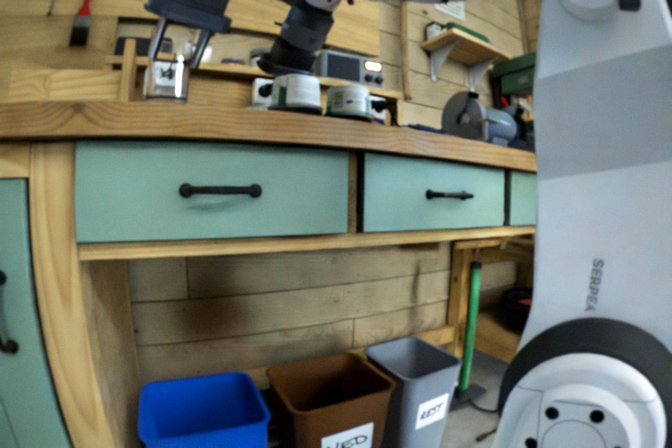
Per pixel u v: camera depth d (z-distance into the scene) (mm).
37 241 366
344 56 1067
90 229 390
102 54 800
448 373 838
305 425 654
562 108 184
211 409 765
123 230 412
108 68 708
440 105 1428
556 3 168
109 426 423
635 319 166
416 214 638
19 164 346
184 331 1004
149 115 394
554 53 176
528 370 202
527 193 814
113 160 399
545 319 215
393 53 1296
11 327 336
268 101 916
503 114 1053
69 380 388
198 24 391
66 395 385
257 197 497
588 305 191
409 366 1047
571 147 191
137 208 419
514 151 737
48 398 359
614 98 159
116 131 377
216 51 985
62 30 730
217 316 1053
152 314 955
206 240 484
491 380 1303
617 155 172
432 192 638
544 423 167
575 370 163
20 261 343
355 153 589
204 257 1024
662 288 153
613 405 139
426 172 643
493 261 1672
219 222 473
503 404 221
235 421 793
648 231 161
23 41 675
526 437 175
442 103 1434
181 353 1002
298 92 542
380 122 893
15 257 339
